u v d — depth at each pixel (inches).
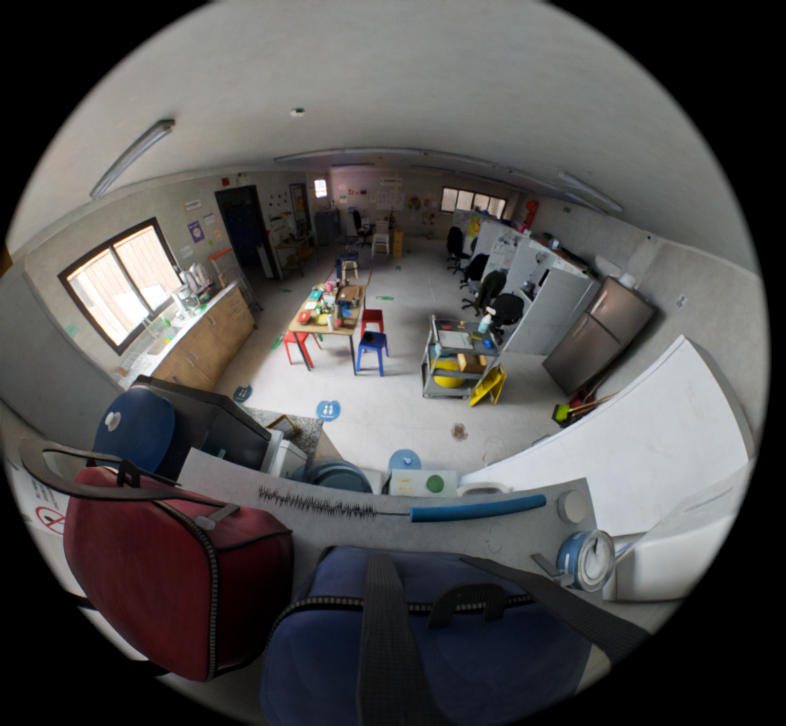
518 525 6.67
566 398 83.20
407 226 264.63
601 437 16.25
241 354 99.96
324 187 212.64
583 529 5.61
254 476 8.22
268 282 162.12
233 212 138.49
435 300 142.00
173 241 58.63
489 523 6.96
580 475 17.96
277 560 4.06
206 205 70.20
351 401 83.12
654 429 9.12
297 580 5.21
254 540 3.71
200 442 11.57
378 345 82.12
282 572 4.25
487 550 6.10
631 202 32.24
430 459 66.72
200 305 73.68
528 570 5.02
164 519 2.36
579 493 6.69
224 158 53.82
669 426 7.36
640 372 44.47
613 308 52.21
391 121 41.56
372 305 134.28
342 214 256.69
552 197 136.24
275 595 3.46
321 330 70.84
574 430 21.20
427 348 77.92
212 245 83.37
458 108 26.60
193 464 7.98
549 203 145.45
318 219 208.66
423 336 113.21
